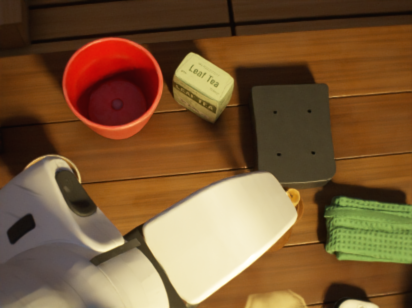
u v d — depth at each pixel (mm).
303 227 865
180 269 429
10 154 872
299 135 850
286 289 847
